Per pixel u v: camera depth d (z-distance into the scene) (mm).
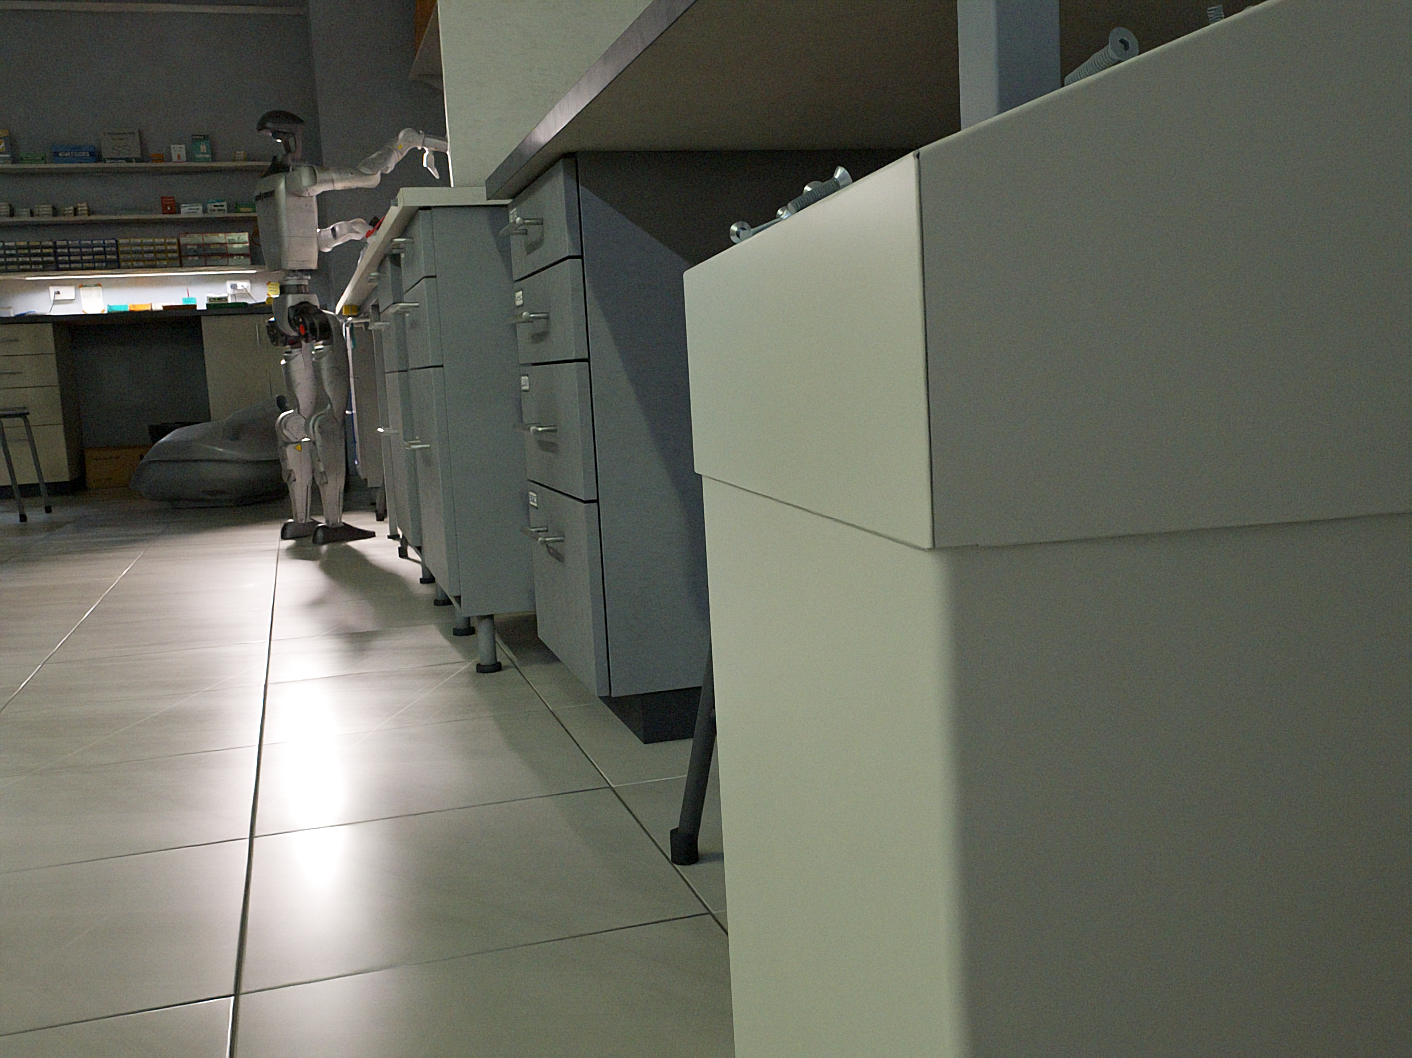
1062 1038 349
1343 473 344
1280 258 335
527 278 1961
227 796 1644
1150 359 331
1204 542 343
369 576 3435
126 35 7322
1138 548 339
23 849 1490
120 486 7263
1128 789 346
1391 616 354
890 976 394
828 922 462
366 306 4362
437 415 2165
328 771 1726
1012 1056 347
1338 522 349
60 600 3314
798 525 462
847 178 456
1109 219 326
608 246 1682
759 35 1117
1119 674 342
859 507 381
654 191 1691
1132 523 335
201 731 1964
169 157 7444
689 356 636
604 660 1736
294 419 4337
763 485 501
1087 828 345
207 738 1923
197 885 1353
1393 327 342
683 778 1617
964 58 722
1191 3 1088
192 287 7544
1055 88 705
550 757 1735
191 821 1556
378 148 7124
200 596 3255
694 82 1289
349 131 7074
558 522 1890
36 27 7194
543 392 1915
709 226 1716
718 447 582
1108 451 332
